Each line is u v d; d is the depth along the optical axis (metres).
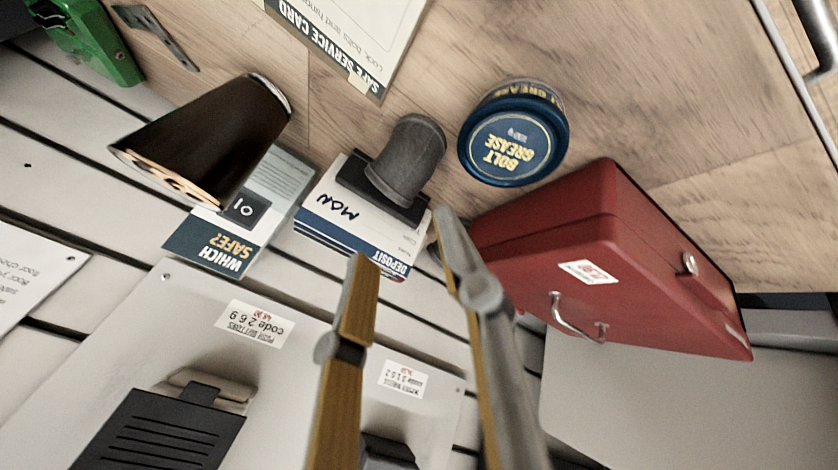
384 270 0.314
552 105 0.141
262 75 0.249
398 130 0.216
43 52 0.327
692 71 0.128
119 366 0.273
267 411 0.322
